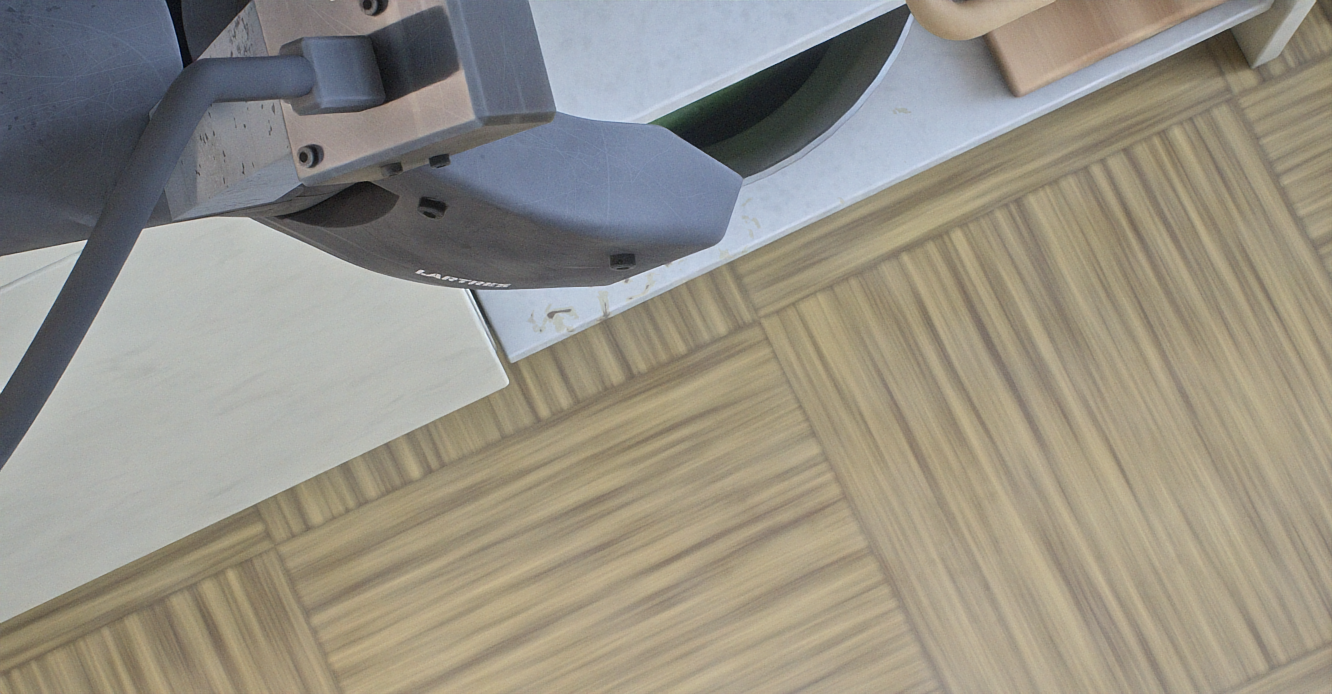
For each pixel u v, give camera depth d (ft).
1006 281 5.332
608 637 5.238
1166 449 5.271
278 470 4.765
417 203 2.004
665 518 5.273
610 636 5.239
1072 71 4.996
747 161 4.728
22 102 1.849
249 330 3.785
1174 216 5.345
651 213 2.032
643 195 2.028
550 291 4.982
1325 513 5.244
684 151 2.053
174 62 1.897
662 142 2.041
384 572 5.269
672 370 5.319
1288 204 5.343
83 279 1.467
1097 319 5.315
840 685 5.213
